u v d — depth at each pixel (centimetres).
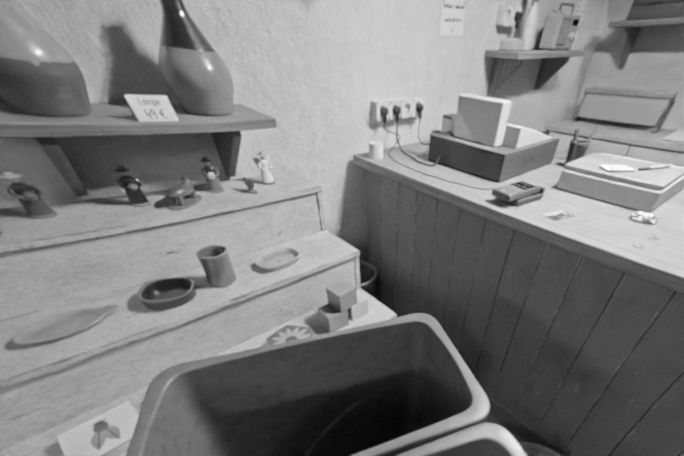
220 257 89.5
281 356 63.7
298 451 84.1
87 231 81.1
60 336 75.9
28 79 70.1
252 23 102.3
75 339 77.4
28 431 76.9
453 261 130.7
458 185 118.1
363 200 160.7
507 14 166.9
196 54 83.7
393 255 158.1
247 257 107.9
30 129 70.5
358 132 141.6
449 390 66.3
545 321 111.5
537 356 120.6
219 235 101.0
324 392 74.6
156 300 83.5
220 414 66.0
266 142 118.6
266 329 105.0
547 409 128.0
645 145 208.3
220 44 99.5
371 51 129.9
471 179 124.1
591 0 214.1
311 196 115.7
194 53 83.5
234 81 105.0
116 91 90.6
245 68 105.5
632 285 87.9
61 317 80.8
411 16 135.2
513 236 106.7
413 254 146.9
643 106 223.2
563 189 117.9
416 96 153.9
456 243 125.6
